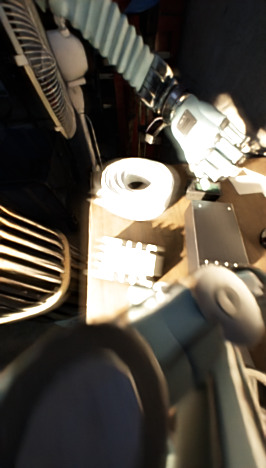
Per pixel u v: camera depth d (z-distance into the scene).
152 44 0.690
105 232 0.296
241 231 0.305
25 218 0.340
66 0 0.186
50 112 0.458
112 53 0.230
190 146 0.272
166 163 1.422
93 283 0.246
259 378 0.161
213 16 0.616
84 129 0.692
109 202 0.294
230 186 0.372
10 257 0.291
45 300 0.389
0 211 0.276
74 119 0.585
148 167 0.320
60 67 0.484
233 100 0.568
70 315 0.597
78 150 1.952
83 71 0.517
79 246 1.248
